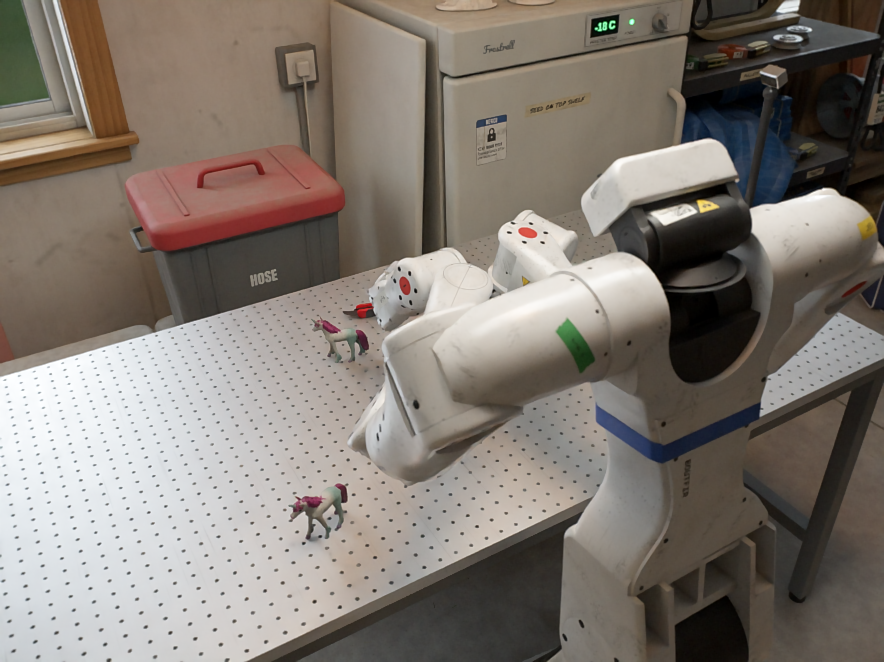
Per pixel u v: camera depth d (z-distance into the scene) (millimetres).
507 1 1956
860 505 2162
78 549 1147
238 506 1210
